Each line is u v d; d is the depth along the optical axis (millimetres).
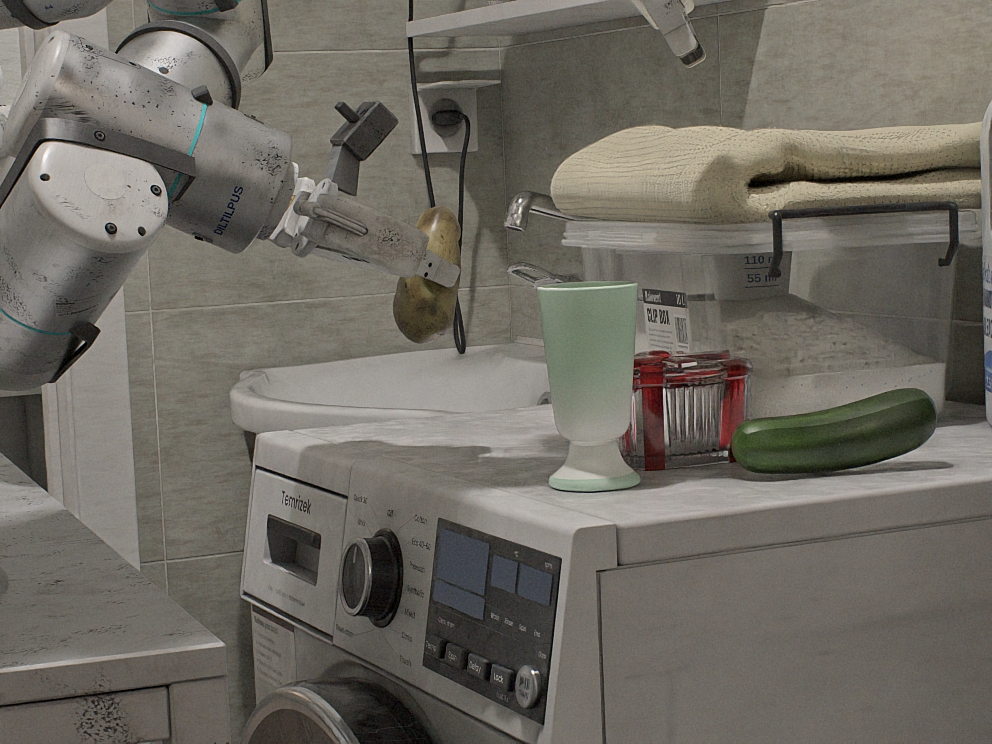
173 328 2575
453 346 2734
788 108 2140
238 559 2631
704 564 1360
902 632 1435
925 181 1716
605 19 2438
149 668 939
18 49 6500
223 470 2614
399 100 2679
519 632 1370
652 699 1351
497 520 1416
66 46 1503
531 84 2657
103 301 1512
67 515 1328
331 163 1611
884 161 1699
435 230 1622
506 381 2504
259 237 1589
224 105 1565
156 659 939
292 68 2616
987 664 1467
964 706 1461
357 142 1592
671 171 1724
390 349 2697
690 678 1366
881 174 1724
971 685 1463
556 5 2247
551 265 2647
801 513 1389
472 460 1636
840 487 1430
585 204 1875
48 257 1455
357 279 2672
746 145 1670
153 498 2579
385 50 2667
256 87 2598
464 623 1445
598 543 1326
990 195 1652
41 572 1138
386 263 1528
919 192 1700
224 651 950
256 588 1829
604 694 1336
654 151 1790
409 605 1534
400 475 1577
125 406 2541
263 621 1833
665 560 1349
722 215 1667
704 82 2282
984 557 1455
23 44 2525
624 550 1334
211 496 2610
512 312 2760
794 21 2117
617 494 1441
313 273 2646
